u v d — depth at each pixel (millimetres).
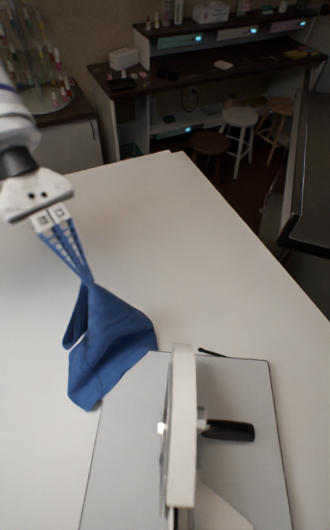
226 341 668
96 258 799
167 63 1945
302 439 555
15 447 533
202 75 1845
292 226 860
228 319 702
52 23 1653
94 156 1890
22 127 308
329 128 1313
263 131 2605
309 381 620
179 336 672
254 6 2081
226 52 2104
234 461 487
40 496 493
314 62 2101
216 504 444
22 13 1569
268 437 510
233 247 840
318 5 2283
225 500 456
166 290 745
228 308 720
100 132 2180
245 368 580
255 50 2146
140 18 1822
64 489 499
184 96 2373
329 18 2185
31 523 473
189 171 1050
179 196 966
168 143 2501
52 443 538
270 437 510
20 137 320
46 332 667
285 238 907
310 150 1199
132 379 561
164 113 2411
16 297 719
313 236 905
